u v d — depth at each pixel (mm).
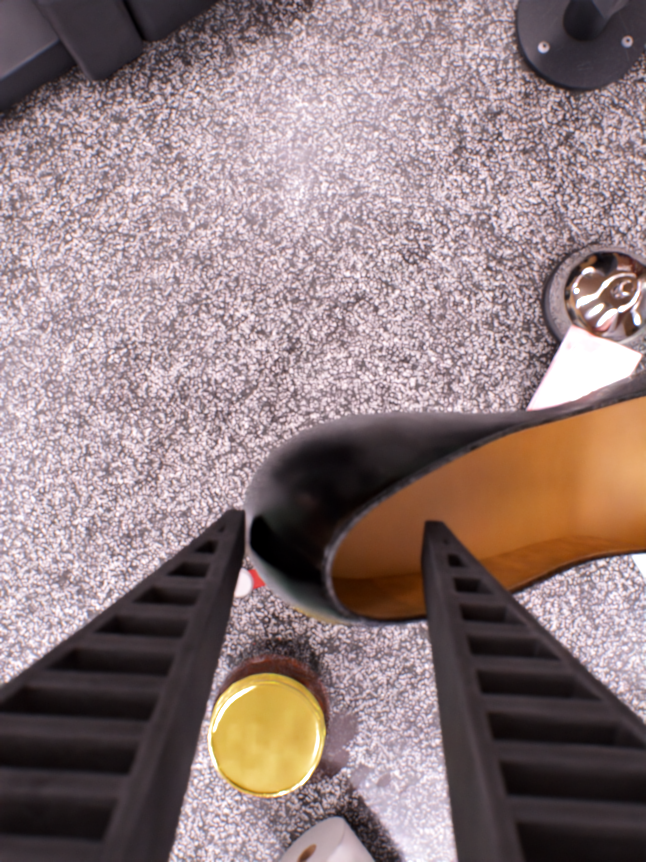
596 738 108
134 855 84
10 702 104
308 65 564
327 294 562
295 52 564
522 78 565
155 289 561
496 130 565
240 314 561
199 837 555
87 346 560
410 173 564
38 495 558
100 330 560
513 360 562
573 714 106
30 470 558
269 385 560
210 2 550
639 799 99
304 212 562
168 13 532
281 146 563
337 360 561
